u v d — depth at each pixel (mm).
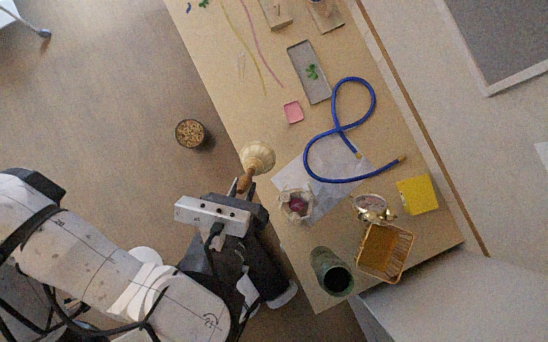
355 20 938
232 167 1703
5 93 1703
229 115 929
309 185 851
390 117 934
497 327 592
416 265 998
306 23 942
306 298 1681
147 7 1731
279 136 928
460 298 730
